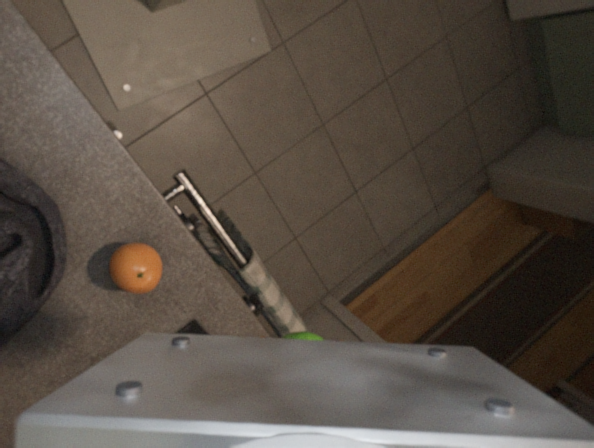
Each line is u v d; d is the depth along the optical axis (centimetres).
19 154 36.6
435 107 164.8
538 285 227.8
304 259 161.6
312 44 137.2
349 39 141.8
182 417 8.6
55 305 41.7
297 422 8.6
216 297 48.7
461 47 161.1
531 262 219.1
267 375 11.3
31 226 38.0
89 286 42.5
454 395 10.4
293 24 132.7
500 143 184.9
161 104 124.3
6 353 41.2
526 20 168.8
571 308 248.3
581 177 155.8
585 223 189.4
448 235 189.2
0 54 34.0
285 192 149.6
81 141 38.2
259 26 127.5
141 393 9.8
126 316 45.0
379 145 159.6
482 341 222.7
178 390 10.1
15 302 38.3
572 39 151.9
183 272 46.1
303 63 137.9
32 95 35.7
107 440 8.4
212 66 125.6
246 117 135.7
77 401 9.2
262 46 129.7
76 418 8.5
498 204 196.3
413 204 175.3
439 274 194.5
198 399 9.6
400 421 8.8
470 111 172.5
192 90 126.6
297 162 147.9
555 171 165.2
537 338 243.3
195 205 63.1
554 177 159.9
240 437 8.3
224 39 124.6
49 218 37.3
